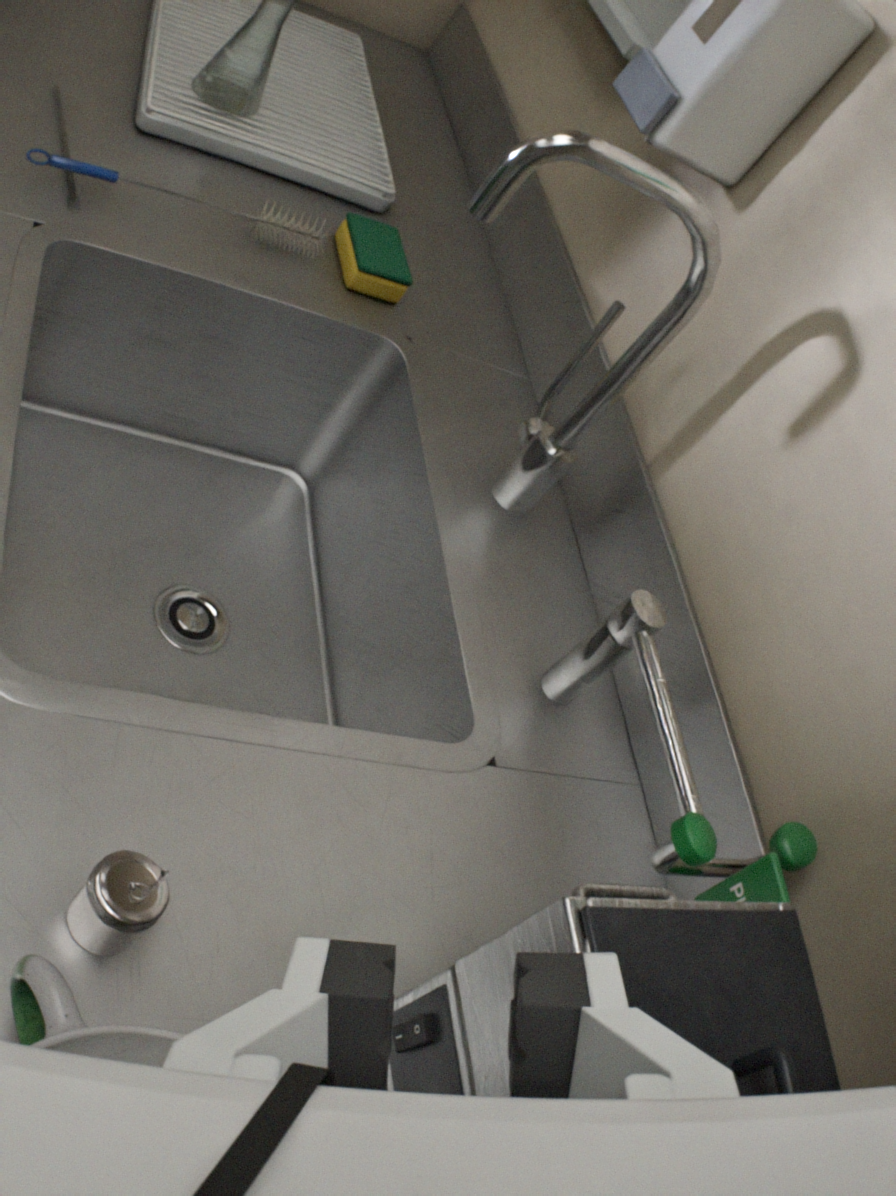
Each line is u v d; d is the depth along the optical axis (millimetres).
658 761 875
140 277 950
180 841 650
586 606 979
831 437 789
